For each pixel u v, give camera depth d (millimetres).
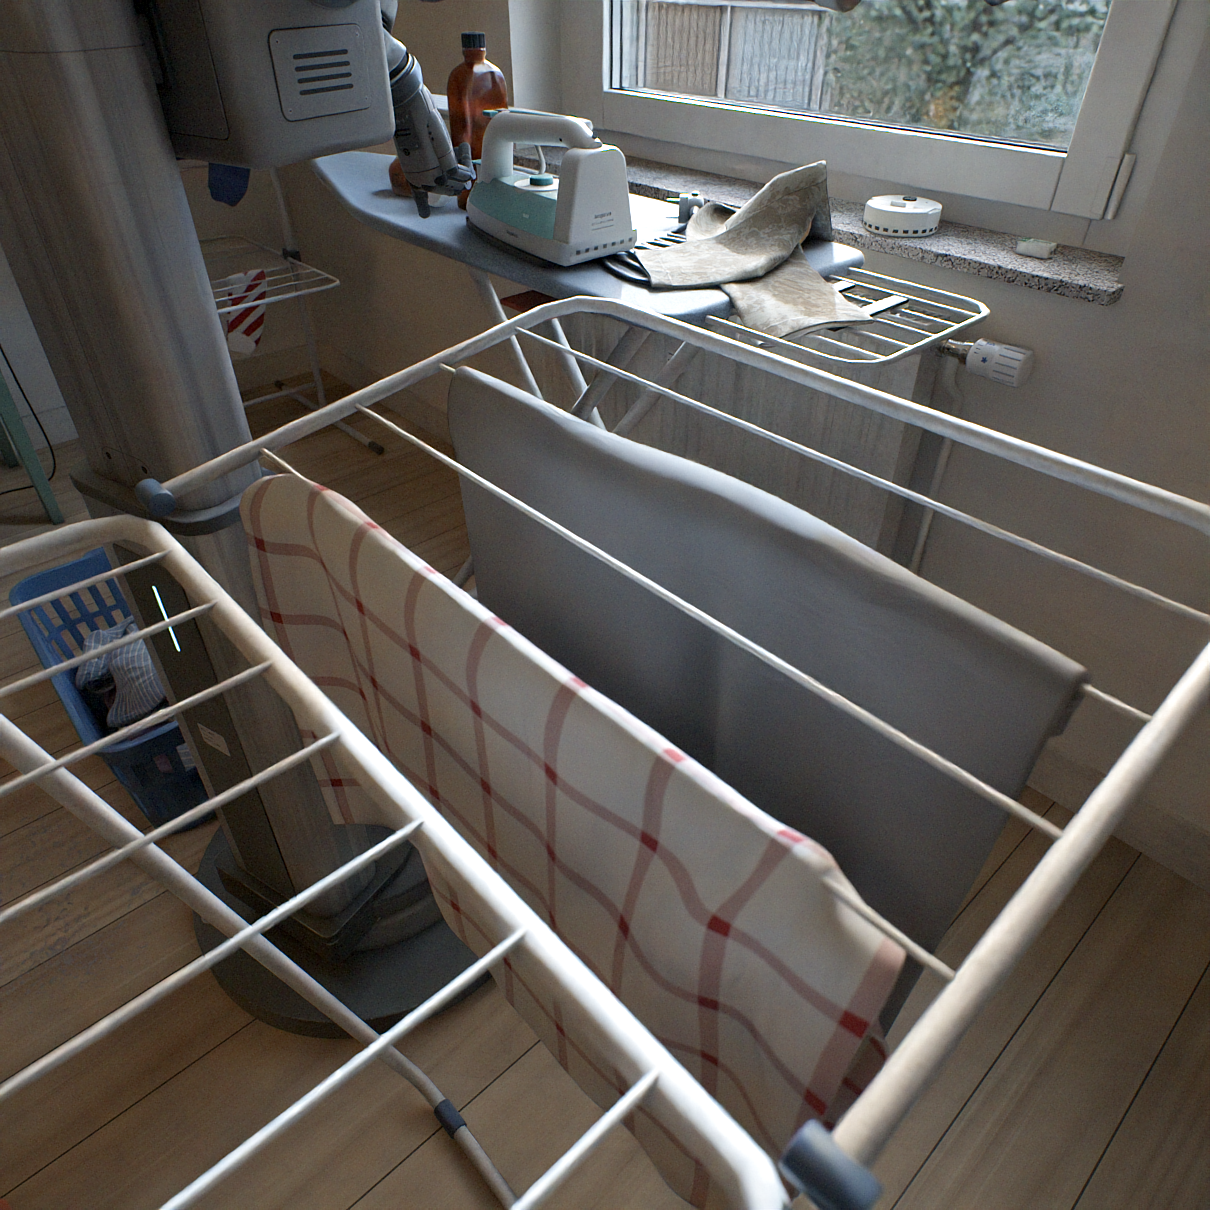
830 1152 238
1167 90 1094
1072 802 1473
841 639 435
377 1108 1097
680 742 571
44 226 657
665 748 350
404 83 937
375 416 582
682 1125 259
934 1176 1038
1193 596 1200
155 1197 1018
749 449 1556
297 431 577
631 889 399
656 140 1720
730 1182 248
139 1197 1018
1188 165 1005
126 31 595
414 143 989
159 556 498
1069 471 460
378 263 2470
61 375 765
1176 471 1150
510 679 401
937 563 1489
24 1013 1194
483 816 500
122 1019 283
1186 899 1344
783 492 1544
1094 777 1421
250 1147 252
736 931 329
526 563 613
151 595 869
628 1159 1052
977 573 1439
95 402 758
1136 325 1113
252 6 622
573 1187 1028
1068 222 1238
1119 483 445
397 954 1215
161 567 824
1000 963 274
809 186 999
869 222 1301
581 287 961
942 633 386
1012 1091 1116
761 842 318
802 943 302
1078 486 1254
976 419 1328
